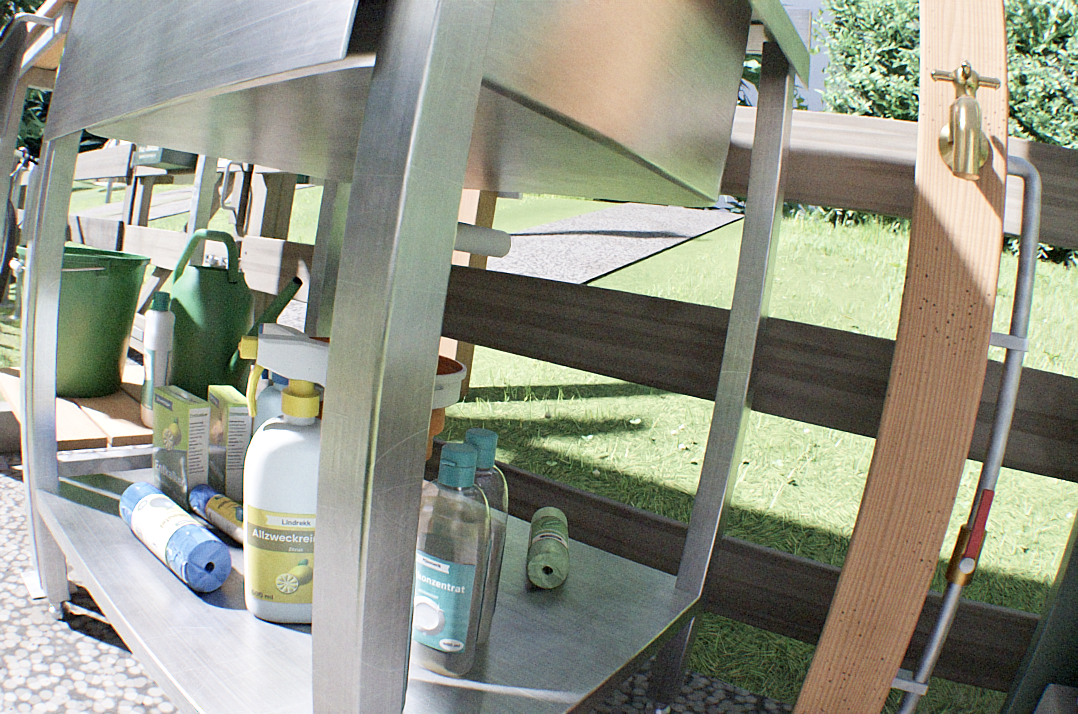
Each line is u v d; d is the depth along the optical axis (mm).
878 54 4807
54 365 650
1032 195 532
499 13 328
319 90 384
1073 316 2462
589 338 1009
